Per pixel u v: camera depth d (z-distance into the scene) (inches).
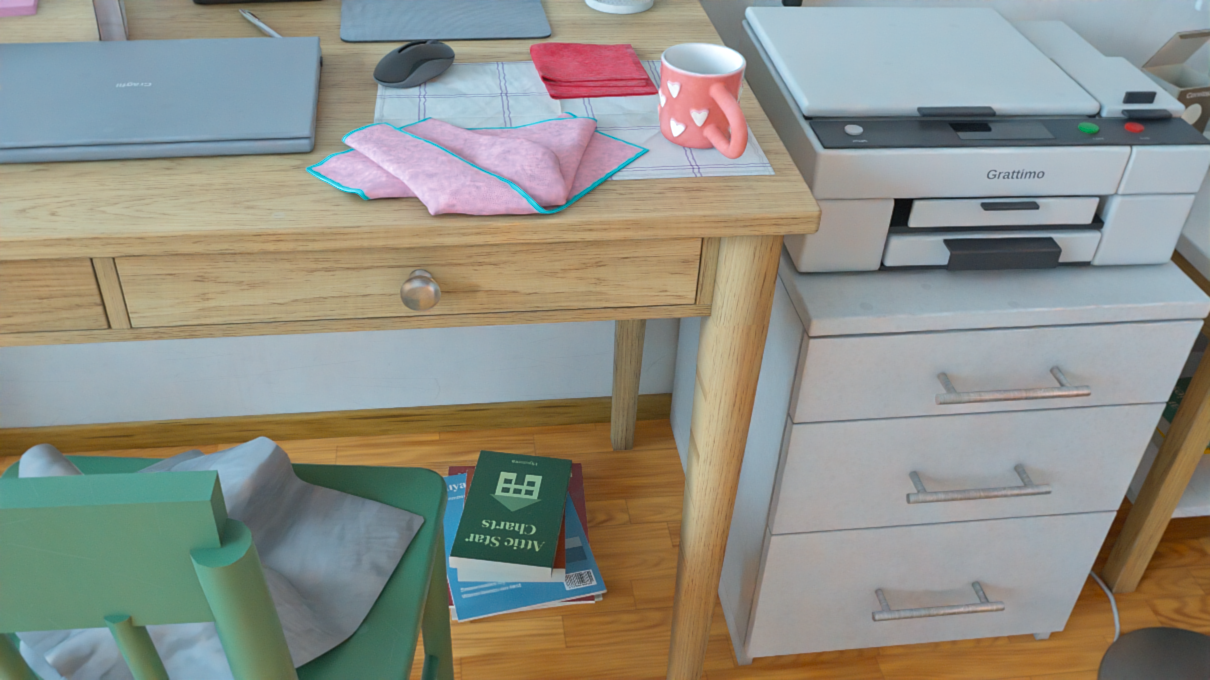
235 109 38.67
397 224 34.59
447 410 69.92
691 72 37.59
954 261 44.44
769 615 53.83
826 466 48.10
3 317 36.29
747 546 54.37
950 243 44.66
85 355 64.45
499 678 56.02
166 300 36.73
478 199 34.73
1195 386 54.40
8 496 17.55
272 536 39.10
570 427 71.90
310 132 37.57
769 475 49.94
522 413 70.89
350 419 69.28
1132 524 60.03
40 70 40.62
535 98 42.57
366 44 46.29
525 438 70.85
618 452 70.15
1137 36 61.16
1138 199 44.95
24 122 37.17
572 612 59.64
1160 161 43.93
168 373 66.00
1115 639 59.25
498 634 58.24
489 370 69.13
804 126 43.88
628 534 64.45
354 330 38.57
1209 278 51.32
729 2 56.82
